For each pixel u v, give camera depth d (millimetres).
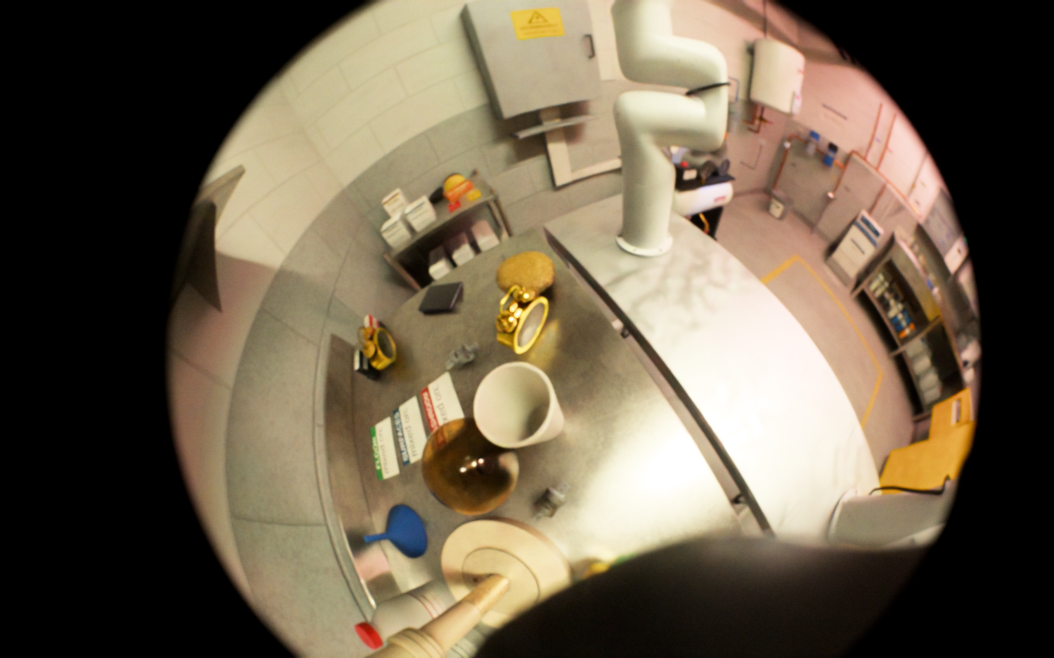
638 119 202
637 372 323
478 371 361
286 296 247
